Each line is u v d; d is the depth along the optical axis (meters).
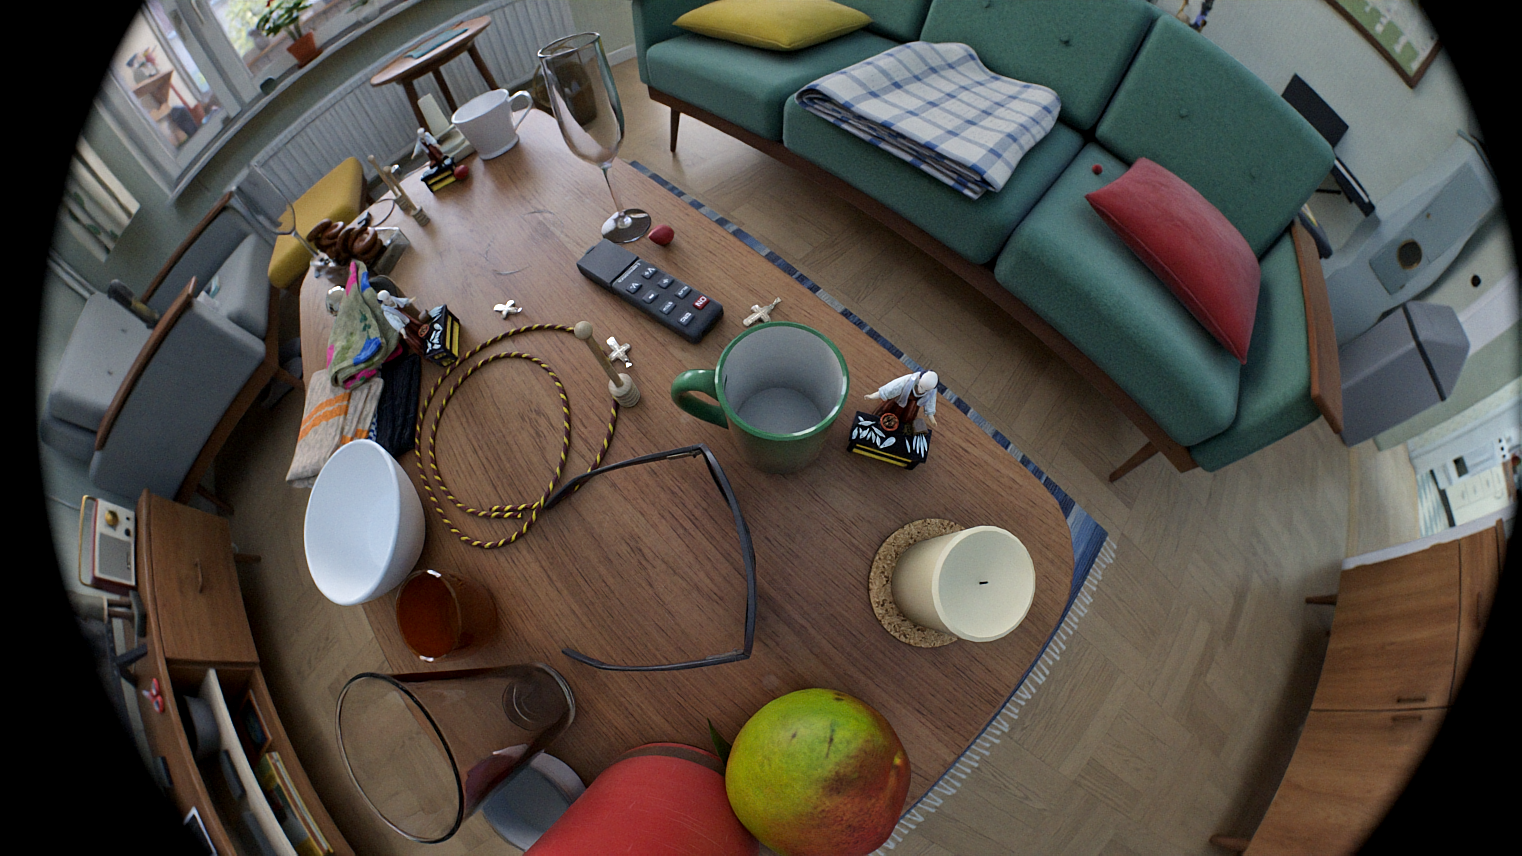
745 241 1.087
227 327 0.466
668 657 0.251
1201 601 0.664
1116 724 0.558
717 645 0.257
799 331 0.262
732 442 0.325
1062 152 0.713
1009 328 0.998
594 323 0.370
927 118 0.630
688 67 0.836
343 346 0.283
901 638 0.257
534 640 0.247
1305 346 0.345
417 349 0.323
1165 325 0.504
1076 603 0.696
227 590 0.386
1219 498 0.785
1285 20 0.528
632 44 1.679
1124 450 0.853
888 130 0.615
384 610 0.237
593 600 0.266
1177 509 0.779
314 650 0.524
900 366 0.359
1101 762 0.519
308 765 0.353
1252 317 0.423
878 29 0.916
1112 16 0.514
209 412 0.461
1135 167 0.583
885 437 0.297
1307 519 0.725
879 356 0.363
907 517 0.302
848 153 0.726
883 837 0.131
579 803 0.136
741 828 0.149
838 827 0.126
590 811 0.124
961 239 0.682
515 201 0.455
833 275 1.047
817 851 0.124
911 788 0.207
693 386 0.253
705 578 0.279
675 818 0.130
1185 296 0.487
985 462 0.322
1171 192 0.505
